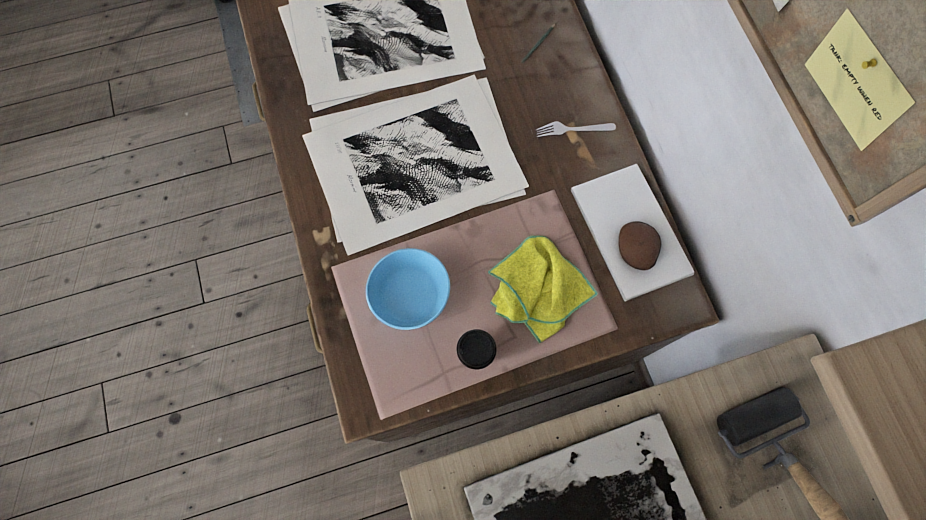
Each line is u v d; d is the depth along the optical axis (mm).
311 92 1238
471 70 1258
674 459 780
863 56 644
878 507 783
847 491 789
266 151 1890
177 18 2041
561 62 1271
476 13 1307
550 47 1282
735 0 811
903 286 702
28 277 1758
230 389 1666
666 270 1122
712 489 788
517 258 1130
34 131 1904
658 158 1209
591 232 1152
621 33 1206
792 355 843
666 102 1112
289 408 1651
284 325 1722
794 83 758
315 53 1267
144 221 1815
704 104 992
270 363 1688
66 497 1577
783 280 924
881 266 725
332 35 1282
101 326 1716
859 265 760
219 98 1947
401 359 1074
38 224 1809
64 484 1586
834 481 793
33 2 2055
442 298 1064
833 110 708
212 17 2044
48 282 1754
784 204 868
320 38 1279
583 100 1243
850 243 764
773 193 885
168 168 1869
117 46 2004
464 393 1059
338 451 1618
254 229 1810
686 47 995
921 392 443
